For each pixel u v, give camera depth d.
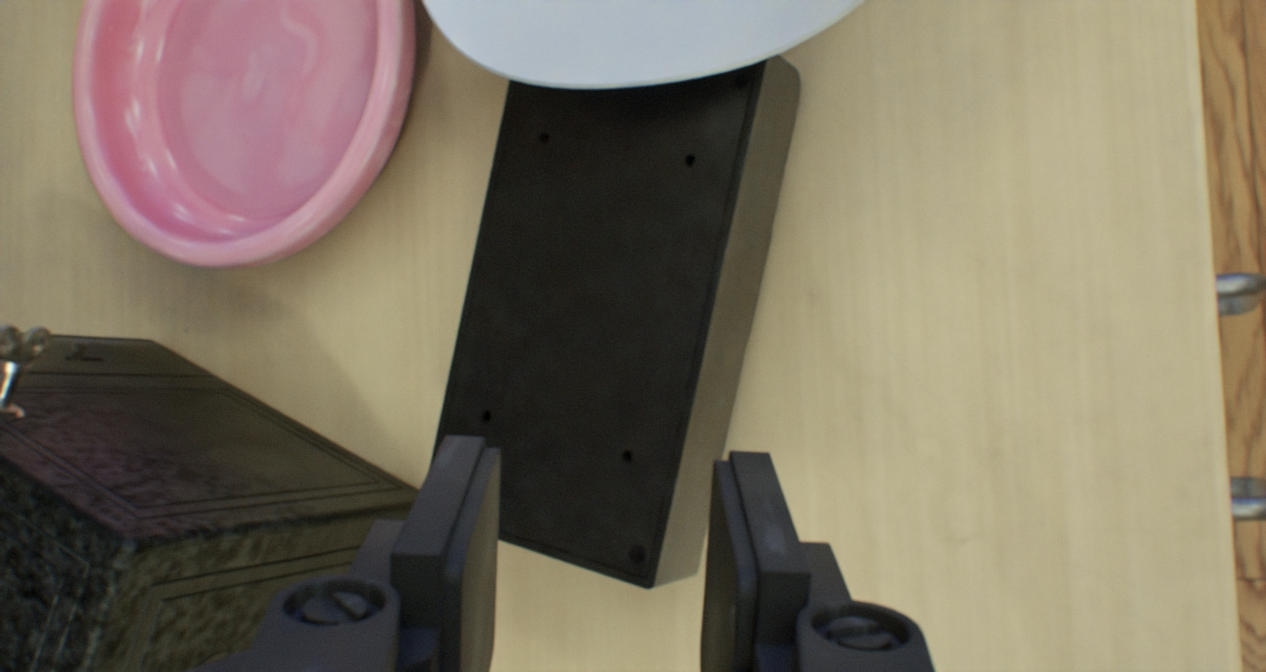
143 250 0.401
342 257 0.366
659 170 0.283
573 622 0.328
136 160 0.380
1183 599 0.265
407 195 0.357
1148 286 0.271
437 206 0.352
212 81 0.380
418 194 0.355
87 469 0.273
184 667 0.275
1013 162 0.285
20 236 0.426
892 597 0.292
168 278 0.395
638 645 0.320
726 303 0.281
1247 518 0.482
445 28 0.288
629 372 0.283
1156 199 0.271
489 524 0.147
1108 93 0.277
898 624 0.117
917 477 0.291
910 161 0.295
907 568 0.291
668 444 0.278
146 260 0.400
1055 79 0.282
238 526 0.274
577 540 0.287
